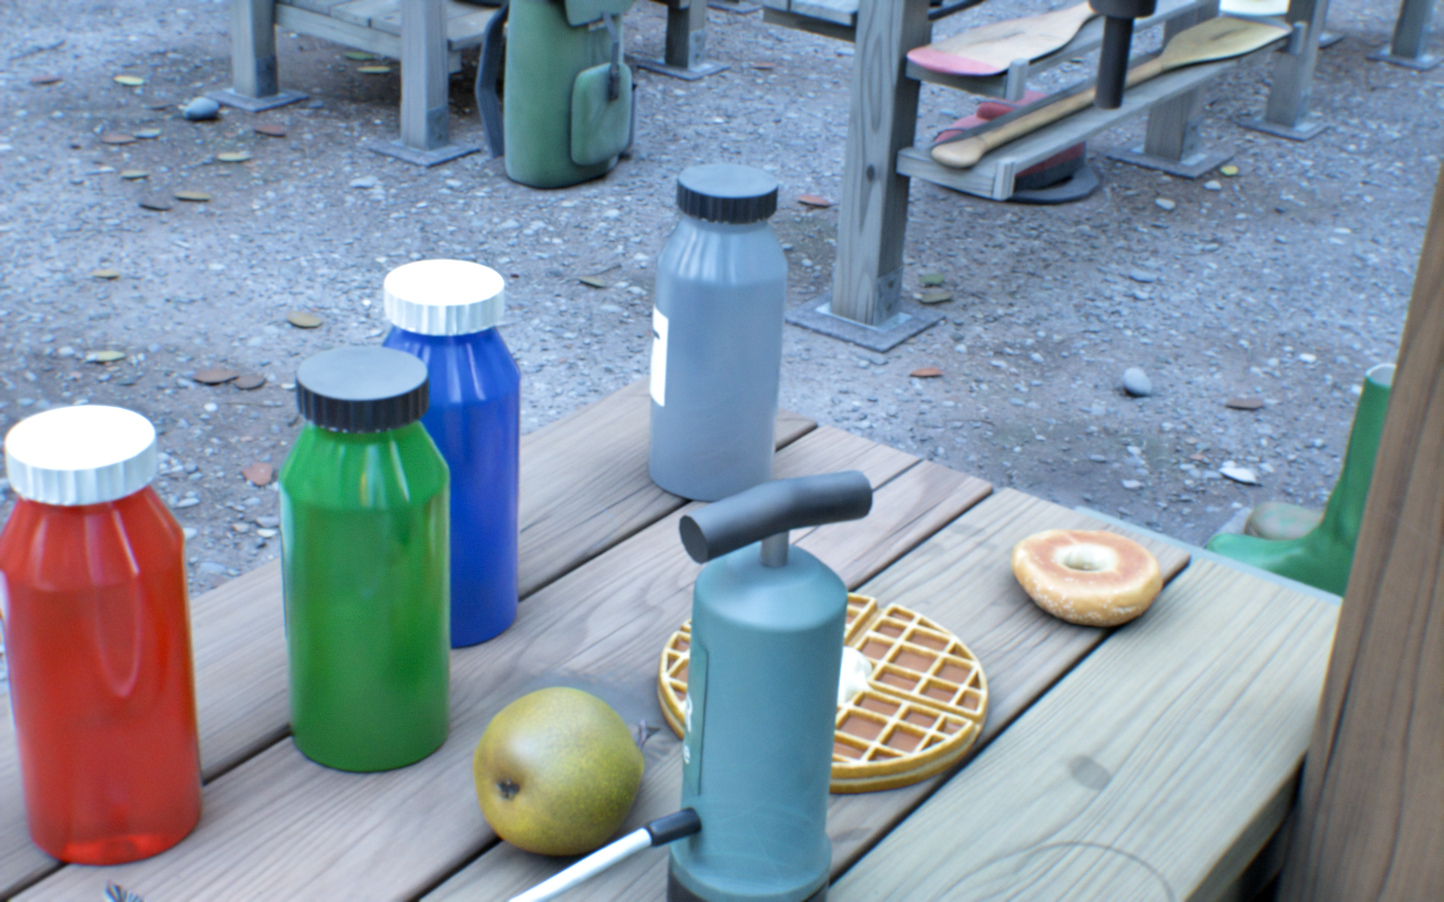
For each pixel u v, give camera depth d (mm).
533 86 4077
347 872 945
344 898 928
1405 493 980
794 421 1409
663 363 1267
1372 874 1062
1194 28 4302
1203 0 3911
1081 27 3643
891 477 1341
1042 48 3429
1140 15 1015
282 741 1036
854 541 1260
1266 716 1110
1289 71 4821
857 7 3432
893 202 3534
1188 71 4059
